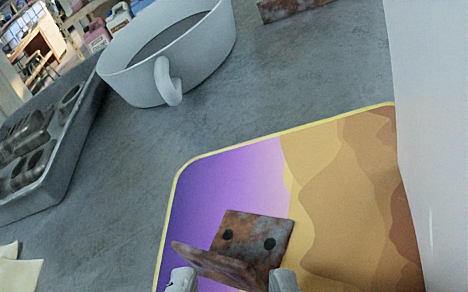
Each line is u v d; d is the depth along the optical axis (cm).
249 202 23.7
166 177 30.2
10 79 246.5
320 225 20.0
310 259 18.8
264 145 26.8
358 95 26.4
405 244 16.4
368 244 17.6
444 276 10.2
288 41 36.7
